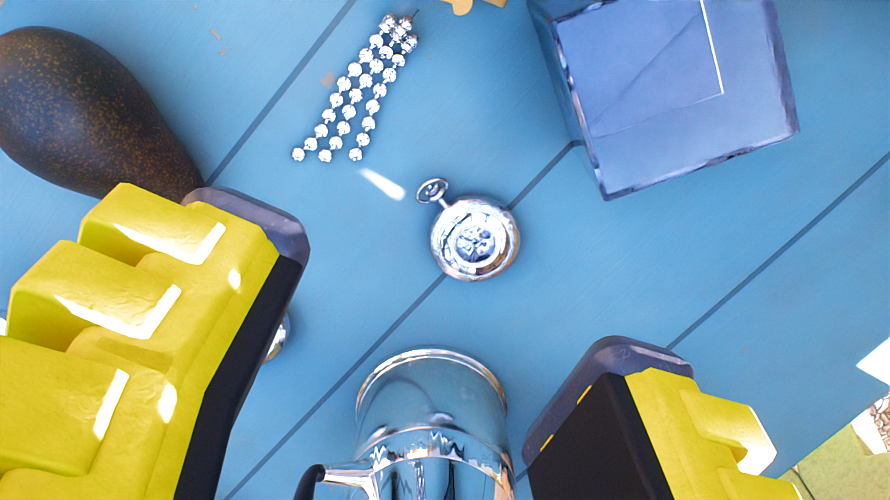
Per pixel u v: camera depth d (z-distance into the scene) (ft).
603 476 0.253
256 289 0.225
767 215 1.262
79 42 1.018
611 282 1.313
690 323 1.346
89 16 1.134
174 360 0.185
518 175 1.234
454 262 1.246
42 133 0.967
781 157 1.221
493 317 1.342
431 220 1.267
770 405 1.417
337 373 1.390
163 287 0.200
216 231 0.230
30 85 0.951
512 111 1.191
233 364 0.199
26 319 0.185
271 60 1.160
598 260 1.296
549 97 1.182
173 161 1.115
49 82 0.957
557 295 1.324
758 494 0.239
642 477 0.235
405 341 1.362
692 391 0.272
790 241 1.280
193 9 1.130
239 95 1.182
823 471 1.681
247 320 0.214
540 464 0.292
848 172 1.231
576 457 0.271
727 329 1.351
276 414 1.427
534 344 1.364
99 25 1.139
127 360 0.179
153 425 0.168
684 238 1.279
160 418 0.170
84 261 0.196
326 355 1.374
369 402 1.299
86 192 1.078
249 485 1.496
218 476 0.172
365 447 1.174
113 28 1.141
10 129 0.969
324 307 1.334
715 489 0.235
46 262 0.190
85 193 1.085
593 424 0.267
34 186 1.243
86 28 1.141
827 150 1.216
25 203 1.256
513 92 1.179
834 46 1.150
